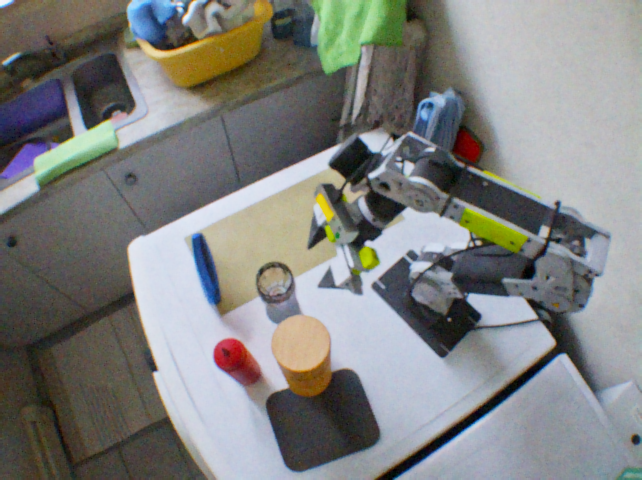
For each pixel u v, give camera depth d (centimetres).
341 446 70.3
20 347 166.6
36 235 118.0
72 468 147.7
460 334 79.2
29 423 139.2
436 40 89.9
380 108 102.5
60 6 117.1
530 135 78.6
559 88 66.3
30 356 170.0
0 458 113.9
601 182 67.0
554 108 69.6
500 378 76.0
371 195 60.5
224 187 153.2
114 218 133.4
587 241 76.3
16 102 123.6
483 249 62.8
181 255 88.4
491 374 76.3
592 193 70.1
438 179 50.1
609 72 55.2
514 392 75.8
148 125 113.3
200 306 83.0
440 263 67.0
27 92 123.6
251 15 110.0
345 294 84.4
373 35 84.8
